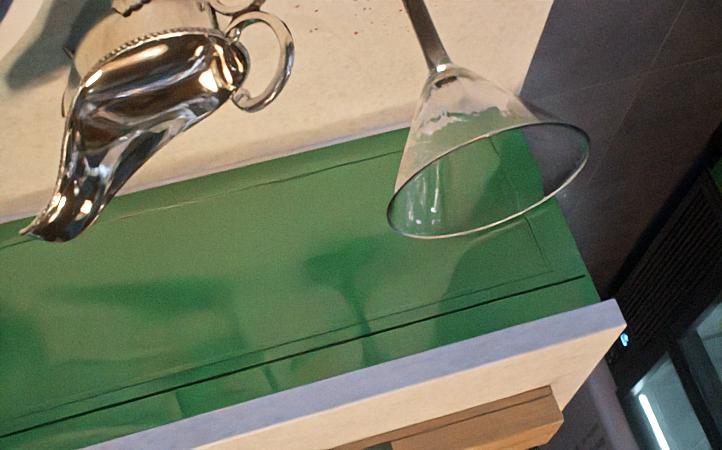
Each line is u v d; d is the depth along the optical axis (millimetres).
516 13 782
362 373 770
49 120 723
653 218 3700
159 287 797
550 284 822
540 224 841
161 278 800
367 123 851
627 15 2507
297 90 781
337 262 815
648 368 3872
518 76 860
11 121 711
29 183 780
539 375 846
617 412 4537
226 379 772
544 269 824
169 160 810
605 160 3167
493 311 808
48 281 792
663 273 3625
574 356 829
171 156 806
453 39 786
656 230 3811
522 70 854
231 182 836
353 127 850
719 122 3181
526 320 807
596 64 2660
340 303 802
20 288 789
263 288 802
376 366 773
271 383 773
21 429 747
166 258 807
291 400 758
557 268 826
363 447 846
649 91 2872
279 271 809
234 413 752
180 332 784
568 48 2553
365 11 724
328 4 706
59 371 765
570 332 794
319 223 827
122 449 736
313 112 813
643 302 3843
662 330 3733
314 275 809
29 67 670
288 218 827
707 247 3316
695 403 3603
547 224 841
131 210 821
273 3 688
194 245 812
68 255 802
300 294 802
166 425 745
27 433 746
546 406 870
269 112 795
